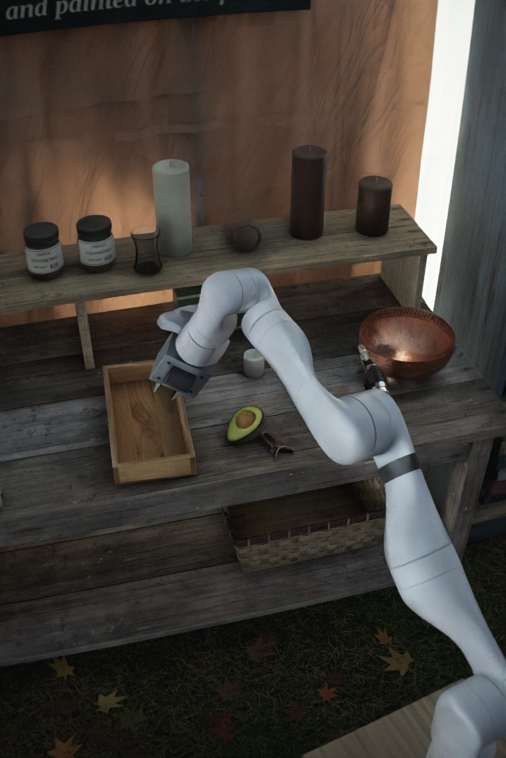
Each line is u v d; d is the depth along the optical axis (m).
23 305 1.660
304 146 1.783
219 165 1.941
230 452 1.613
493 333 1.966
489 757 1.093
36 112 1.741
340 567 2.056
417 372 1.687
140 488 1.536
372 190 1.802
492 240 1.894
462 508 1.859
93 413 1.700
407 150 2.043
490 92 1.774
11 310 1.659
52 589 1.990
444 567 1.071
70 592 1.987
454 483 1.852
